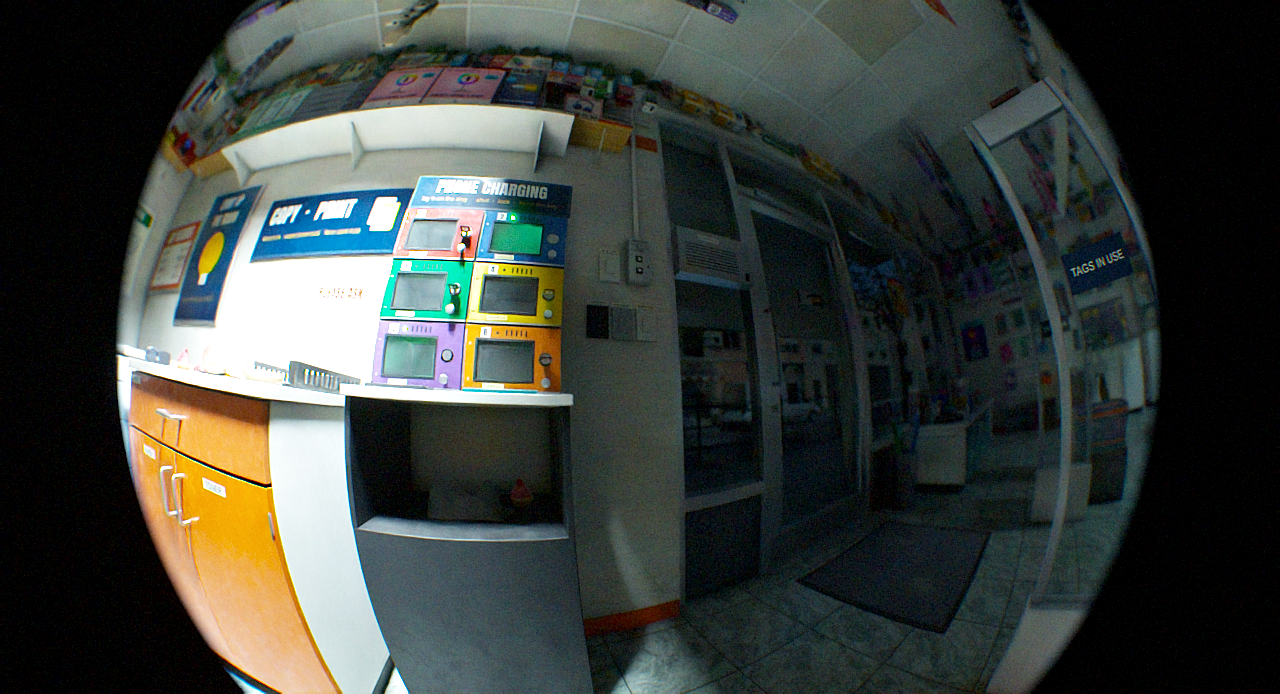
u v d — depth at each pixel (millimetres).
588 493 940
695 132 1621
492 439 857
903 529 1176
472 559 460
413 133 841
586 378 1020
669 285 1287
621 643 766
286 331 621
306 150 640
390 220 833
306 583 241
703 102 1519
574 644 476
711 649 701
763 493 1262
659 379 1116
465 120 864
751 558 1190
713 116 1596
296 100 488
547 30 1051
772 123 1764
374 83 676
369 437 501
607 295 1109
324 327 696
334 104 589
